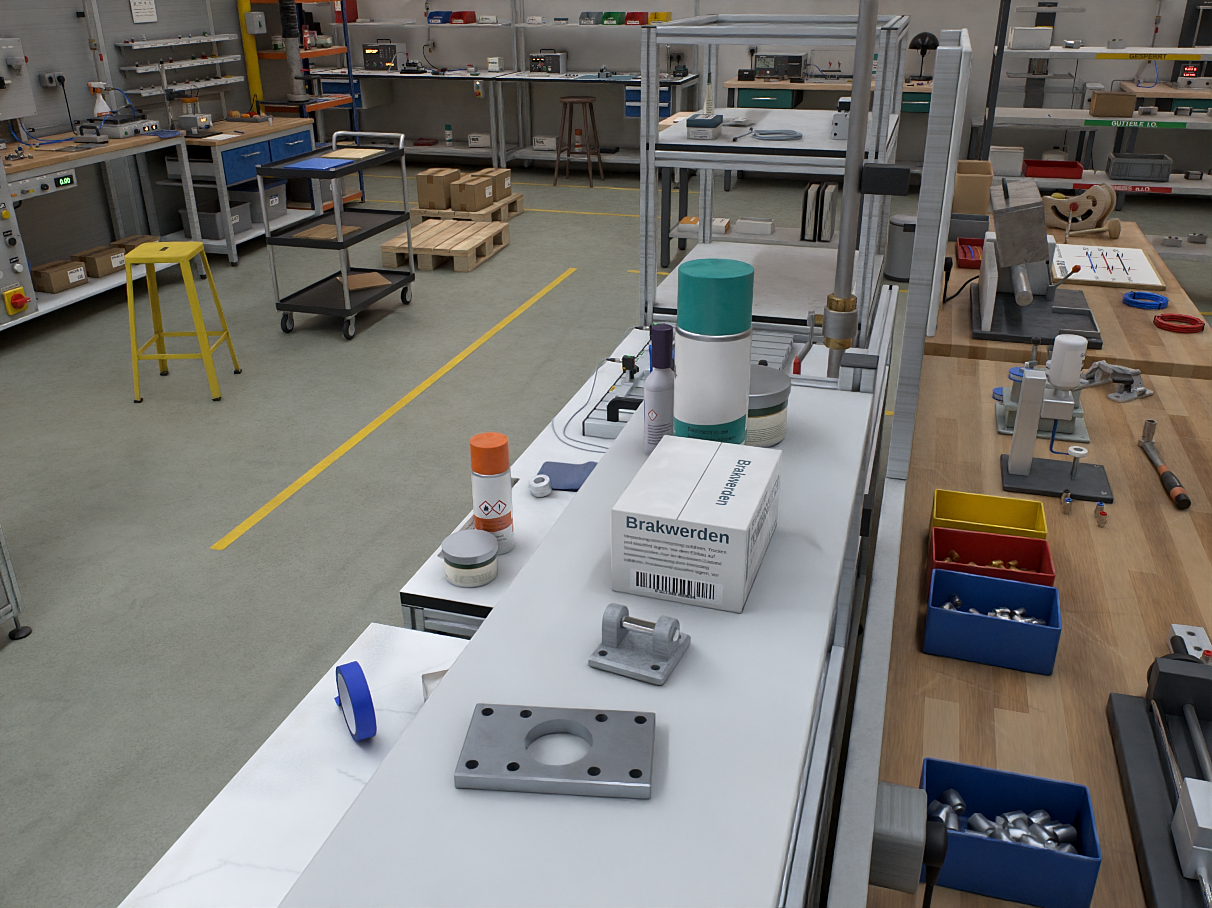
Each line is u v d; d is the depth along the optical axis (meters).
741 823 0.566
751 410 0.988
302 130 7.342
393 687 1.426
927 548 1.661
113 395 4.730
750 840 0.555
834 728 1.245
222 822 1.201
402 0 9.895
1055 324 2.637
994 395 2.241
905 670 1.372
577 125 9.884
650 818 0.570
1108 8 8.248
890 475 1.507
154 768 2.504
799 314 2.794
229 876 1.129
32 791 2.437
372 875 0.535
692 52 9.310
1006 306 2.781
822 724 1.154
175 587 3.244
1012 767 1.204
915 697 1.321
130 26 6.536
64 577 3.302
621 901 0.519
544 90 9.842
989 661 1.377
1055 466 1.903
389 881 0.532
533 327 5.595
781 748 0.621
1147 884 1.031
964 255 3.347
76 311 5.918
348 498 3.786
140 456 4.129
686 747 0.622
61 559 3.404
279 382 4.867
